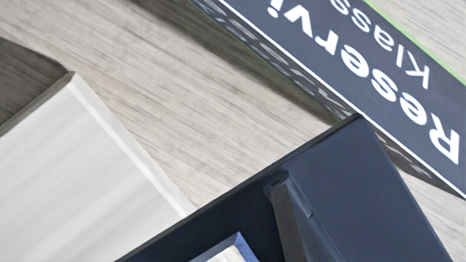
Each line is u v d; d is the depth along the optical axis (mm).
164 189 350
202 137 359
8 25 346
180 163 362
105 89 353
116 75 351
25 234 355
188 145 360
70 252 358
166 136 359
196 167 363
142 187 349
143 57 349
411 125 305
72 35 347
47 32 346
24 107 351
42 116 340
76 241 356
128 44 347
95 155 345
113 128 344
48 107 339
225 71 350
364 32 324
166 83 352
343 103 298
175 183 365
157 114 356
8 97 355
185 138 359
